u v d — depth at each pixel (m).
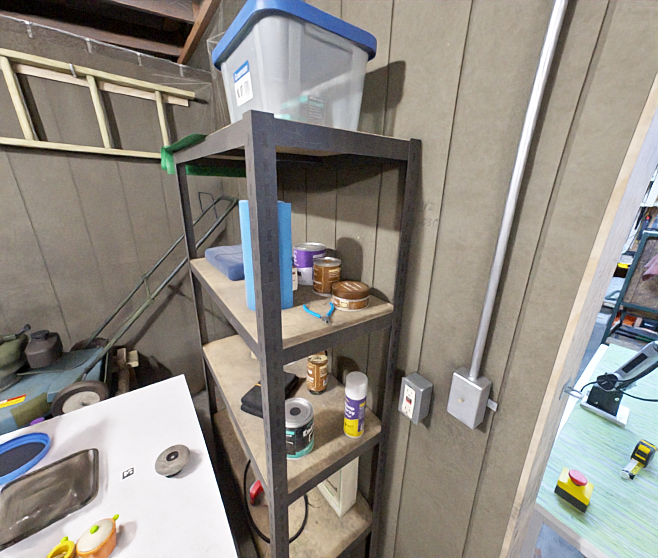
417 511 0.863
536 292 0.504
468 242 0.592
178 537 0.790
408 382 0.730
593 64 0.411
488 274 0.568
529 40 0.460
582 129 0.424
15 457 1.007
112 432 1.102
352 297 0.732
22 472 0.955
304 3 0.489
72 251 1.642
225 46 0.609
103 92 1.550
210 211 2.010
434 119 0.609
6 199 1.457
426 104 0.619
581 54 0.415
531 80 0.464
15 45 1.358
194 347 2.205
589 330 0.542
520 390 0.554
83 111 1.526
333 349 1.116
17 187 1.466
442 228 0.636
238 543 1.299
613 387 1.136
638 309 2.264
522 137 0.460
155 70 1.646
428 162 0.638
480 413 0.605
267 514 1.031
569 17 0.421
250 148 0.437
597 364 1.525
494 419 0.614
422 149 0.645
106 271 1.755
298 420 0.768
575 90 0.425
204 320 1.306
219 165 1.167
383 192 0.765
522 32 0.466
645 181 0.455
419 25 0.605
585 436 1.077
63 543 0.754
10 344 1.275
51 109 1.464
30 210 1.511
